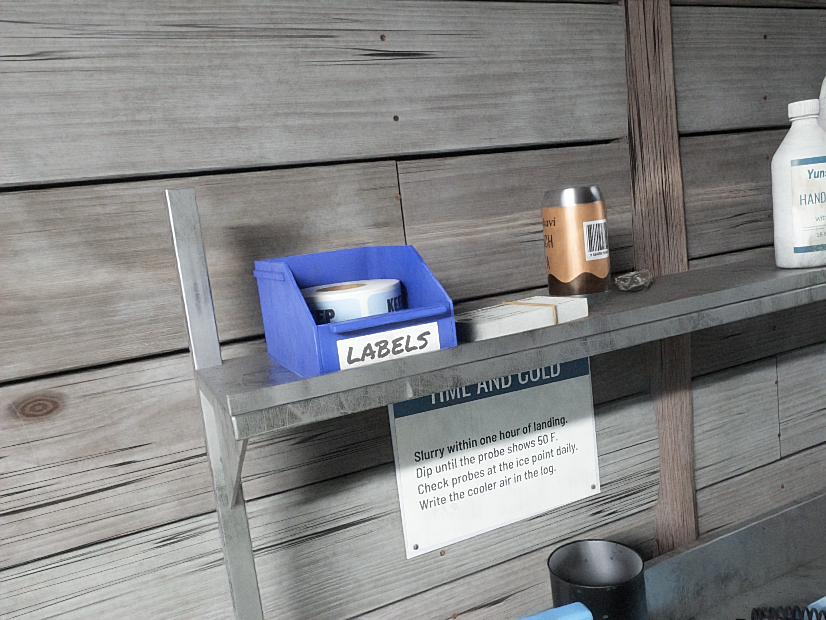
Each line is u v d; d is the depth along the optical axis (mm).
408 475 835
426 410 838
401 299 561
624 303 683
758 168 1053
